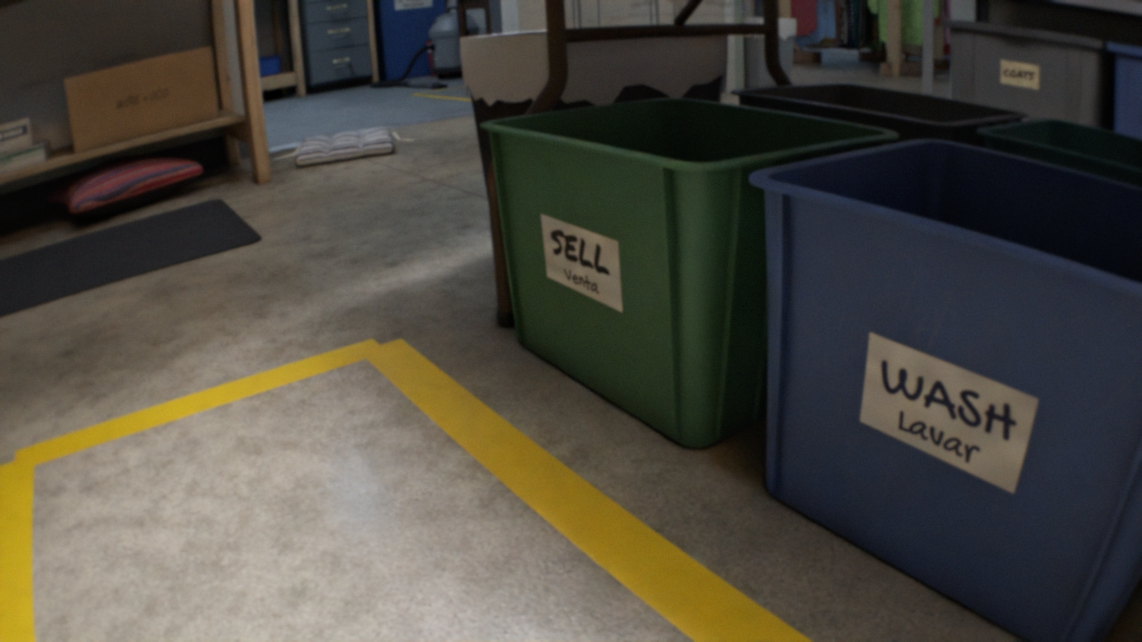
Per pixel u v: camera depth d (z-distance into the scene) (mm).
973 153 632
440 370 863
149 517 603
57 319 1099
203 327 1026
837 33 5176
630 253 666
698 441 680
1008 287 374
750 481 634
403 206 1603
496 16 3263
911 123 804
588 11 3129
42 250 1549
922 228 403
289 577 538
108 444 721
